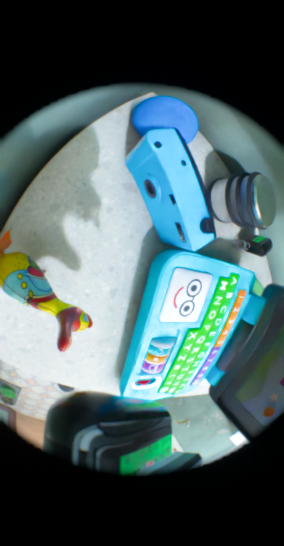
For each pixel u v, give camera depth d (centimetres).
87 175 12.9
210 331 19.6
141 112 9.2
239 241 22.7
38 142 8.3
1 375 87.6
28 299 8.7
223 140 13.7
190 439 97.1
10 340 15.1
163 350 17.5
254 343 19.0
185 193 10.8
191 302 16.7
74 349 19.1
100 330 19.5
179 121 9.2
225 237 22.1
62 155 11.1
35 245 13.4
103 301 18.3
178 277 15.1
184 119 9.0
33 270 9.5
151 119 9.4
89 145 11.6
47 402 117.3
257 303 19.5
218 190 16.2
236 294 19.2
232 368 21.7
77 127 11.5
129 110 10.8
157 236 18.0
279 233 21.0
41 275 10.0
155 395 22.4
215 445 74.3
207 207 11.9
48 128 7.5
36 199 11.9
